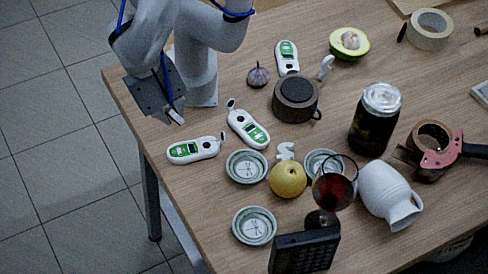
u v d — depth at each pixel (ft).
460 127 5.483
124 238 7.859
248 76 5.582
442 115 5.547
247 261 4.685
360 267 4.702
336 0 6.298
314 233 4.327
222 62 5.766
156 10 4.040
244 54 5.834
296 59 5.735
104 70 5.644
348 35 5.708
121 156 8.532
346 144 5.322
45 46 9.565
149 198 7.044
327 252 4.440
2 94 9.019
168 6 4.063
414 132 5.151
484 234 7.293
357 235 4.850
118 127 8.796
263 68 5.589
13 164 8.377
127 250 7.771
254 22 6.071
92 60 9.455
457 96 5.678
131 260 7.700
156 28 4.085
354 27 6.100
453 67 5.872
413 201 5.043
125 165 8.456
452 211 5.010
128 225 7.961
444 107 5.599
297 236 4.308
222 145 5.254
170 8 4.077
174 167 5.111
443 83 5.756
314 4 6.251
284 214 4.920
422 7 6.212
